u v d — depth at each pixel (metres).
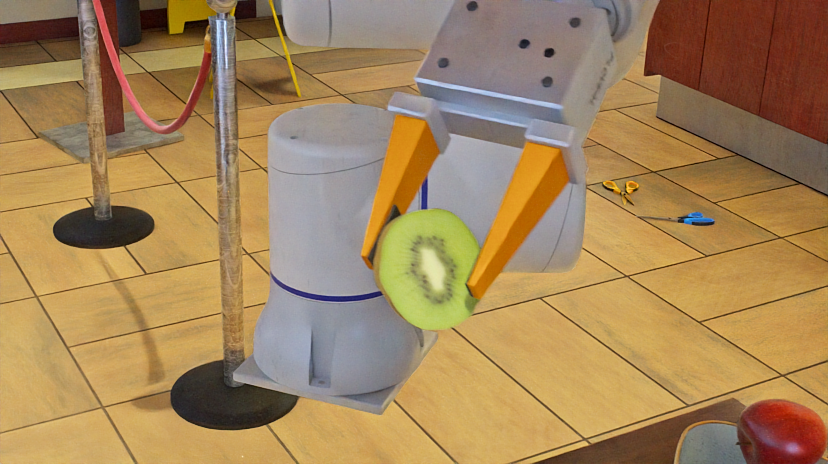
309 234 1.278
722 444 1.206
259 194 3.931
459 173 1.271
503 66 0.607
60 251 3.498
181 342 3.043
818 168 4.086
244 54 5.387
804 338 3.166
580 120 0.612
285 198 1.280
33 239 3.566
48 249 3.507
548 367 2.989
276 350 1.343
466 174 1.268
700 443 1.203
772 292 3.404
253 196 3.915
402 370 1.357
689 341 3.131
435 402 2.826
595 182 4.122
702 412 1.349
